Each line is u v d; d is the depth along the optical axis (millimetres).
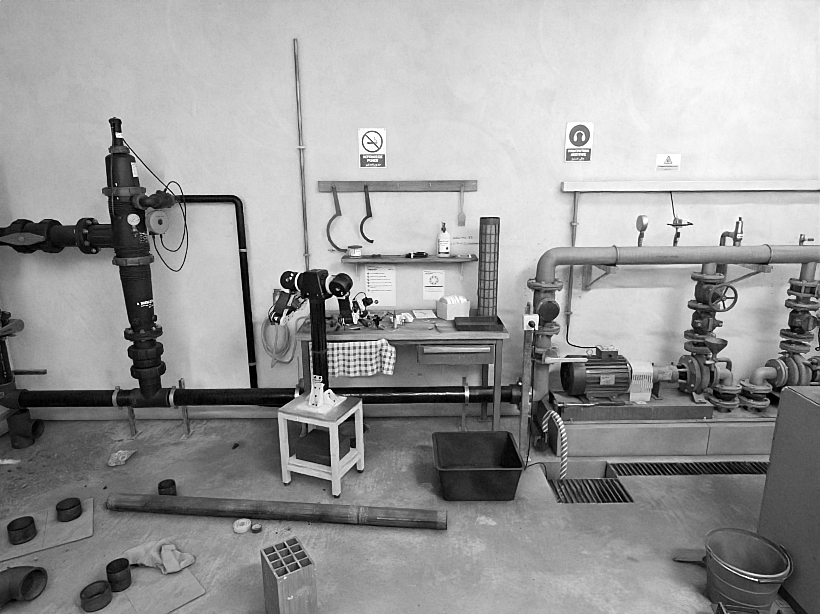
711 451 3425
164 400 3483
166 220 3315
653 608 2231
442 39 3384
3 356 3444
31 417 3978
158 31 3353
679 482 3136
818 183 3572
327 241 3686
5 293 3748
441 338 3219
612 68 3438
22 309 3777
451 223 3667
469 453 3291
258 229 3661
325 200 3619
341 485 3126
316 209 3633
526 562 2499
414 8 3339
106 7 3317
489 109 3490
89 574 2440
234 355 3879
